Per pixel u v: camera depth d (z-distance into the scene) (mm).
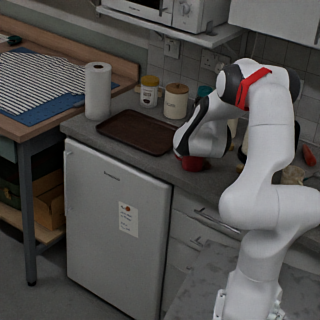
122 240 2459
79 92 2678
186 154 1789
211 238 2192
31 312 2688
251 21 2003
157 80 2551
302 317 1514
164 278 2491
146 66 2808
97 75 2336
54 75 2823
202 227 2198
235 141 2384
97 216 2498
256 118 1344
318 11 1847
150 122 2463
